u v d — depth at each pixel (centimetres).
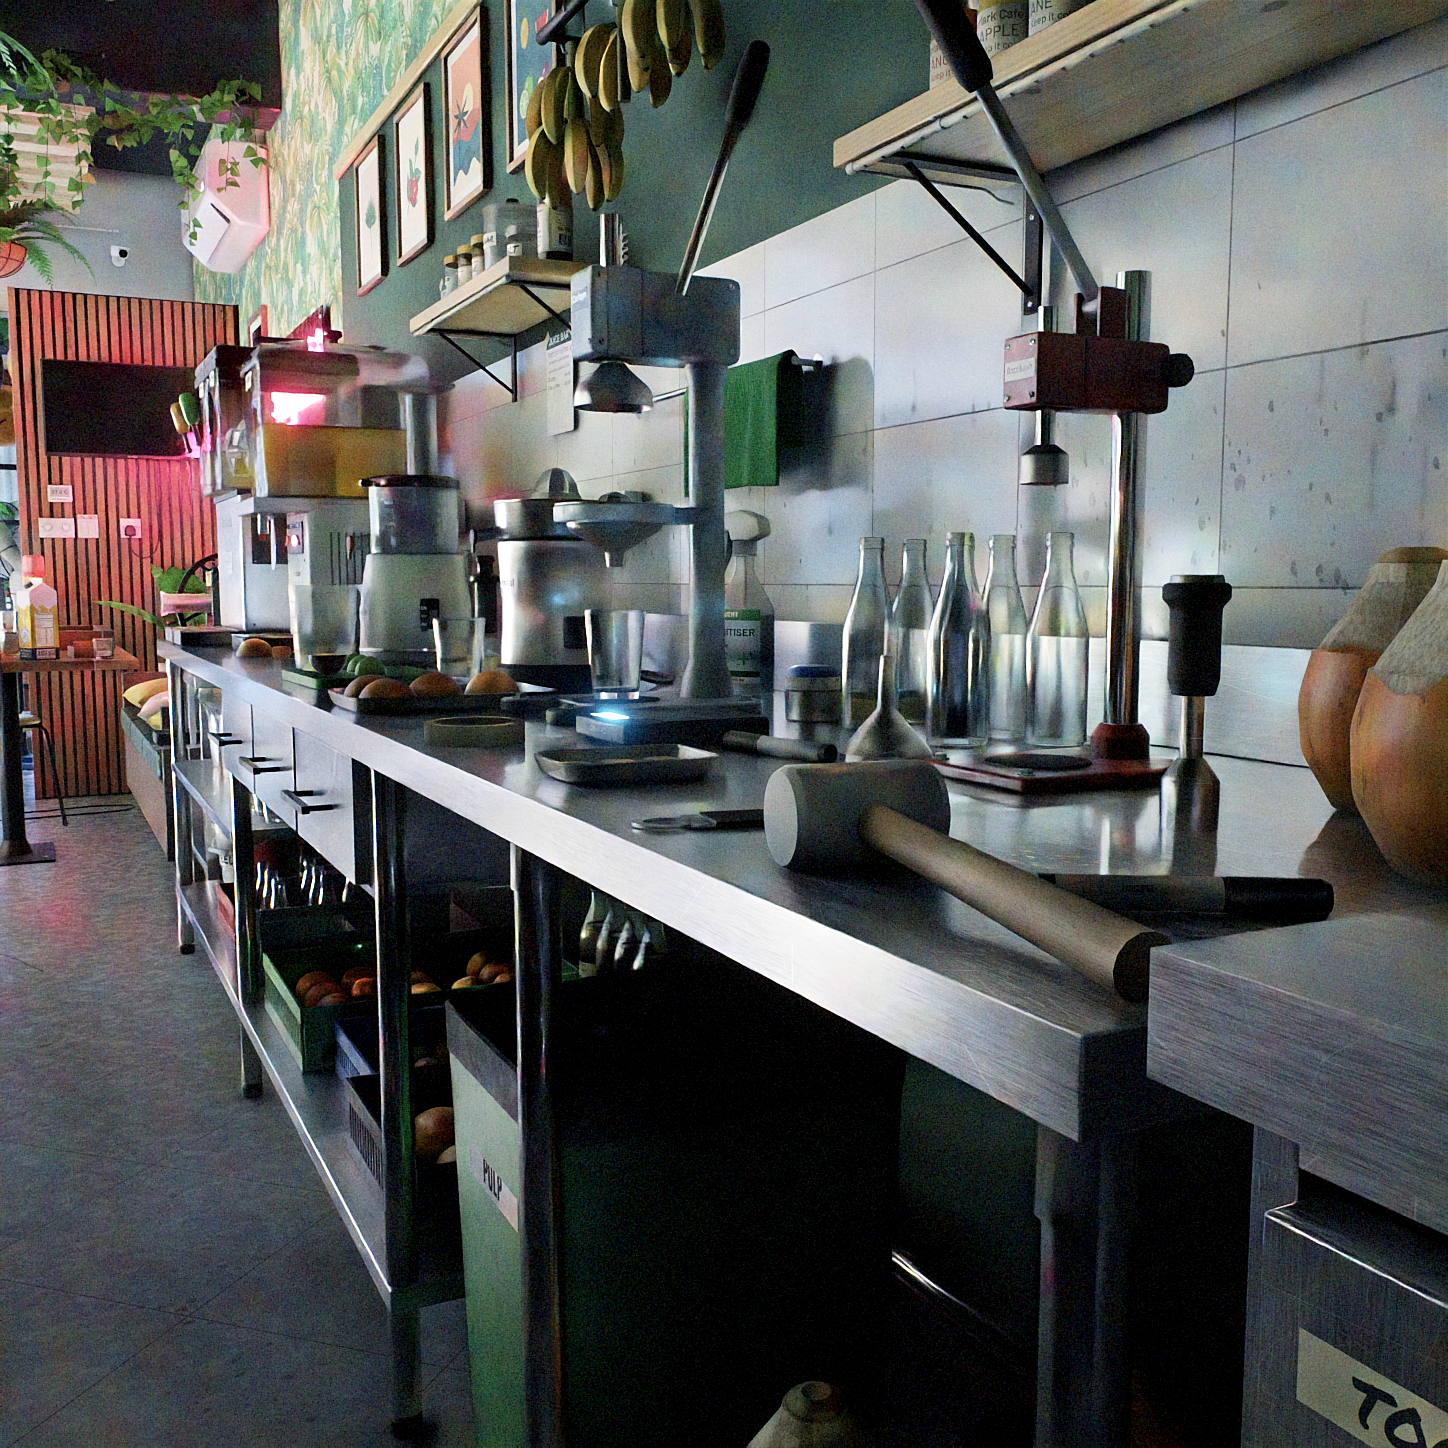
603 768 108.8
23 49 339.8
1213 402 131.5
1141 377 111.3
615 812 96.7
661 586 246.1
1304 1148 42.8
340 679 205.3
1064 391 108.1
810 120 193.6
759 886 73.4
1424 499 112.3
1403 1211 39.8
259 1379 179.3
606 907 277.5
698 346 164.2
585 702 163.8
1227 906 66.6
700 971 169.5
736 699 168.0
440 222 357.5
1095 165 144.0
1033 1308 162.5
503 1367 144.9
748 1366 139.4
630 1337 133.0
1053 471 108.9
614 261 161.1
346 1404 173.9
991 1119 167.9
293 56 518.6
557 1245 116.5
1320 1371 40.4
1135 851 82.6
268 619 343.5
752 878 75.3
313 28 484.4
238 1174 241.1
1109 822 92.4
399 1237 163.7
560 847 97.1
